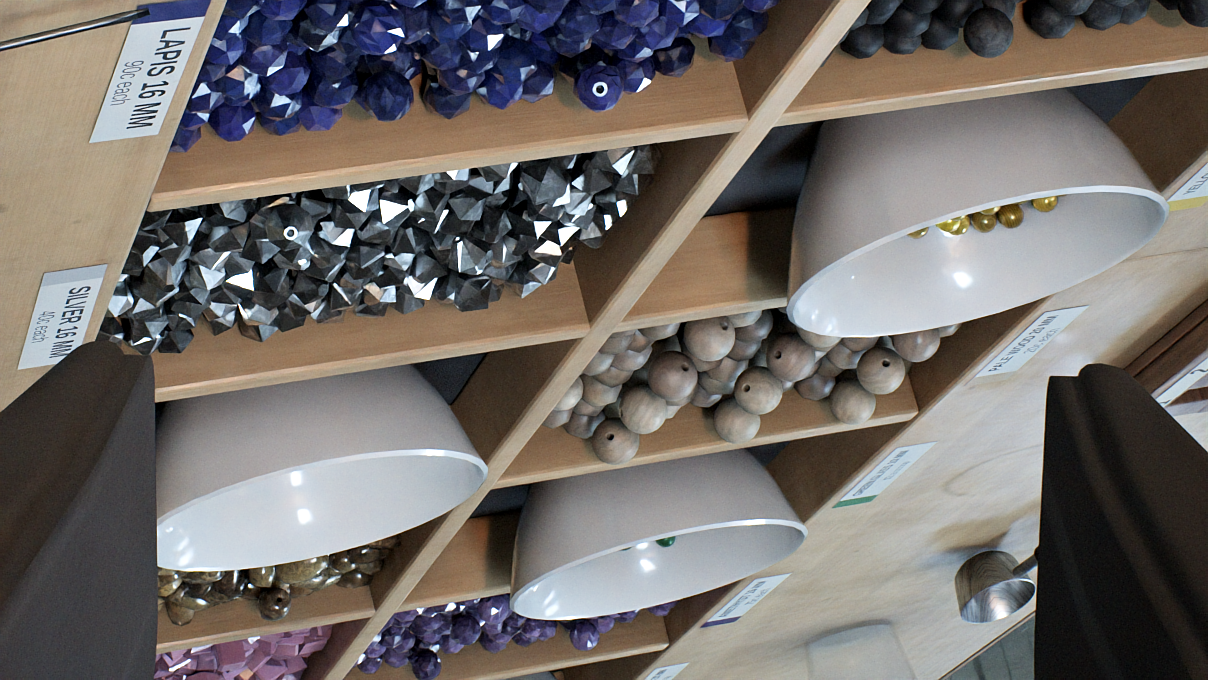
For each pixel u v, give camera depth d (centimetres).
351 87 104.6
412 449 129.1
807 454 165.4
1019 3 115.1
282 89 103.2
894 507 168.2
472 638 174.0
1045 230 128.5
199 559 137.9
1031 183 117.2
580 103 106.7
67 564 11.3
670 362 137.3
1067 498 12.1
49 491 11.4
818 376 149.6
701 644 188.7
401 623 173.9
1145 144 129.8
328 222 116.8
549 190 113.7
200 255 116.0
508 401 139.6
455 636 174.0
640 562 163.9
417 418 130.5
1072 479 12.0
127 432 12.3
